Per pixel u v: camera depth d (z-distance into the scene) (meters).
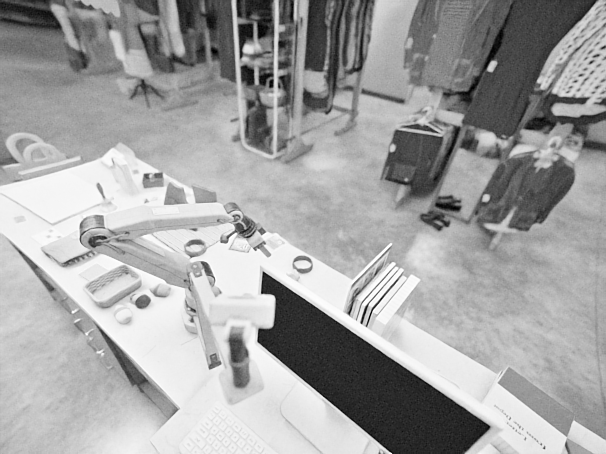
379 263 0.994
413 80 2.645
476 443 0.564
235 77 3.908
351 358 0.680
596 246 3.084
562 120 2.293
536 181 2.538
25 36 7.464
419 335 1.117
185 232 1.556
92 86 5.655
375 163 4.167
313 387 0.827
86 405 1.718
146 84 5.120
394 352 0.601
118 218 0.808
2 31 7.368
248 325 0.451
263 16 3.277
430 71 2.578
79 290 1.253
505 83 2.475
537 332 2.270
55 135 4.101
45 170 1.926
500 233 2.935
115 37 4.967
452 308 2.377
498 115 2.594
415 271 2.650
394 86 6.126
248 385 0.519
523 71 2.381
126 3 4.354
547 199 2.601
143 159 3.801
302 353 0.793
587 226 3.334
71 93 5.292
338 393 0.766
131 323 1.156
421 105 6.207
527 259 2.870
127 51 4.675
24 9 8.331
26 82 5.408
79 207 1.627
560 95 2.174
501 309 2.404
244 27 3.594
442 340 2.159
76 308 1.449
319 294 1.224
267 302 0.470
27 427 1.661
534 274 2.725
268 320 0.464
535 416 0.881
